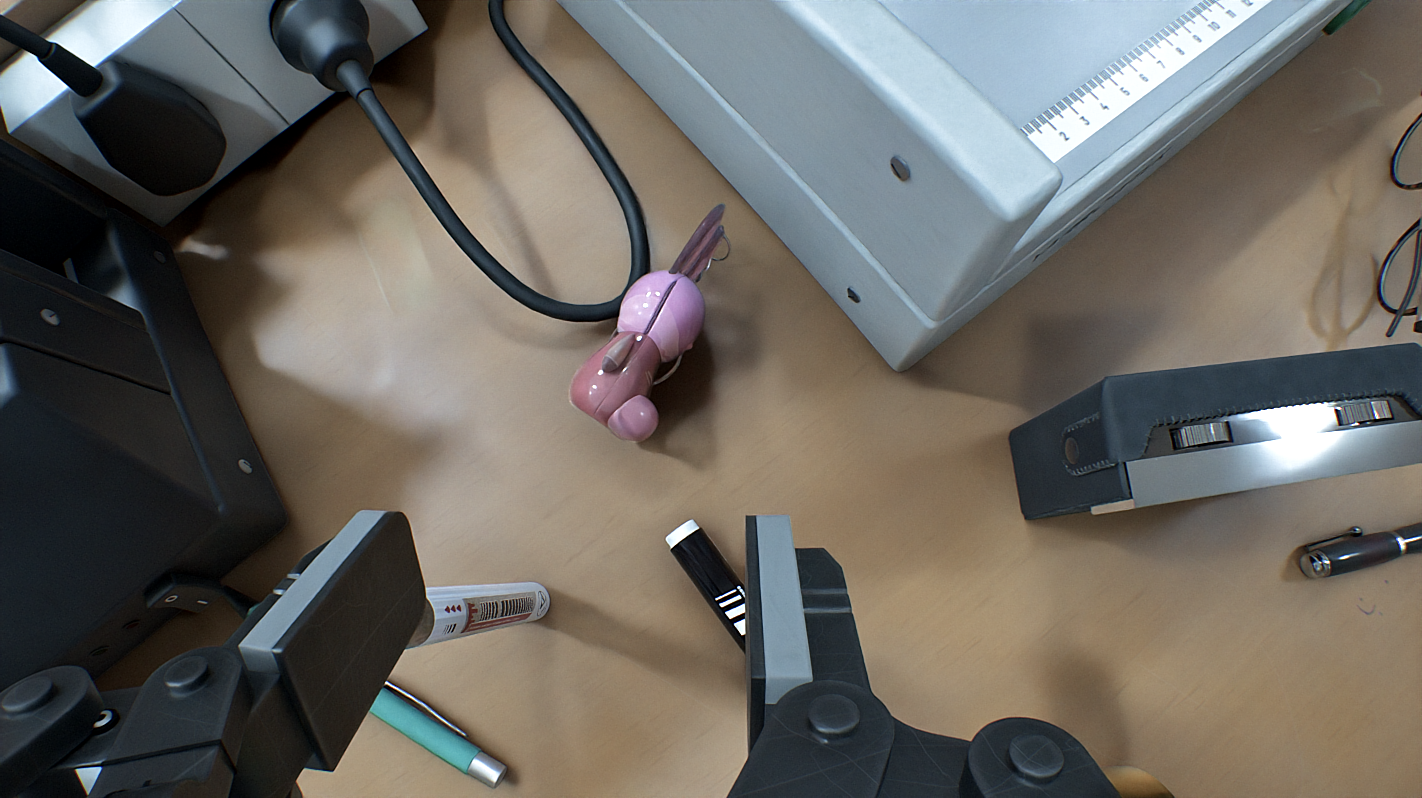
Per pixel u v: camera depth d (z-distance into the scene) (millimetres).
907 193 162
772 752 60
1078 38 187
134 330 224
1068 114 180
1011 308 259
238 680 68
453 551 255
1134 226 262
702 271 266
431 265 285
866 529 244
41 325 177
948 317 200
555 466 259
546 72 299
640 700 236
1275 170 263
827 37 147
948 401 252
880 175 167
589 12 275
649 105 295
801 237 243
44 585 191
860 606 237
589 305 261
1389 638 214
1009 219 135
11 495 169
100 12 221
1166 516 234
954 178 141
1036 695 224
